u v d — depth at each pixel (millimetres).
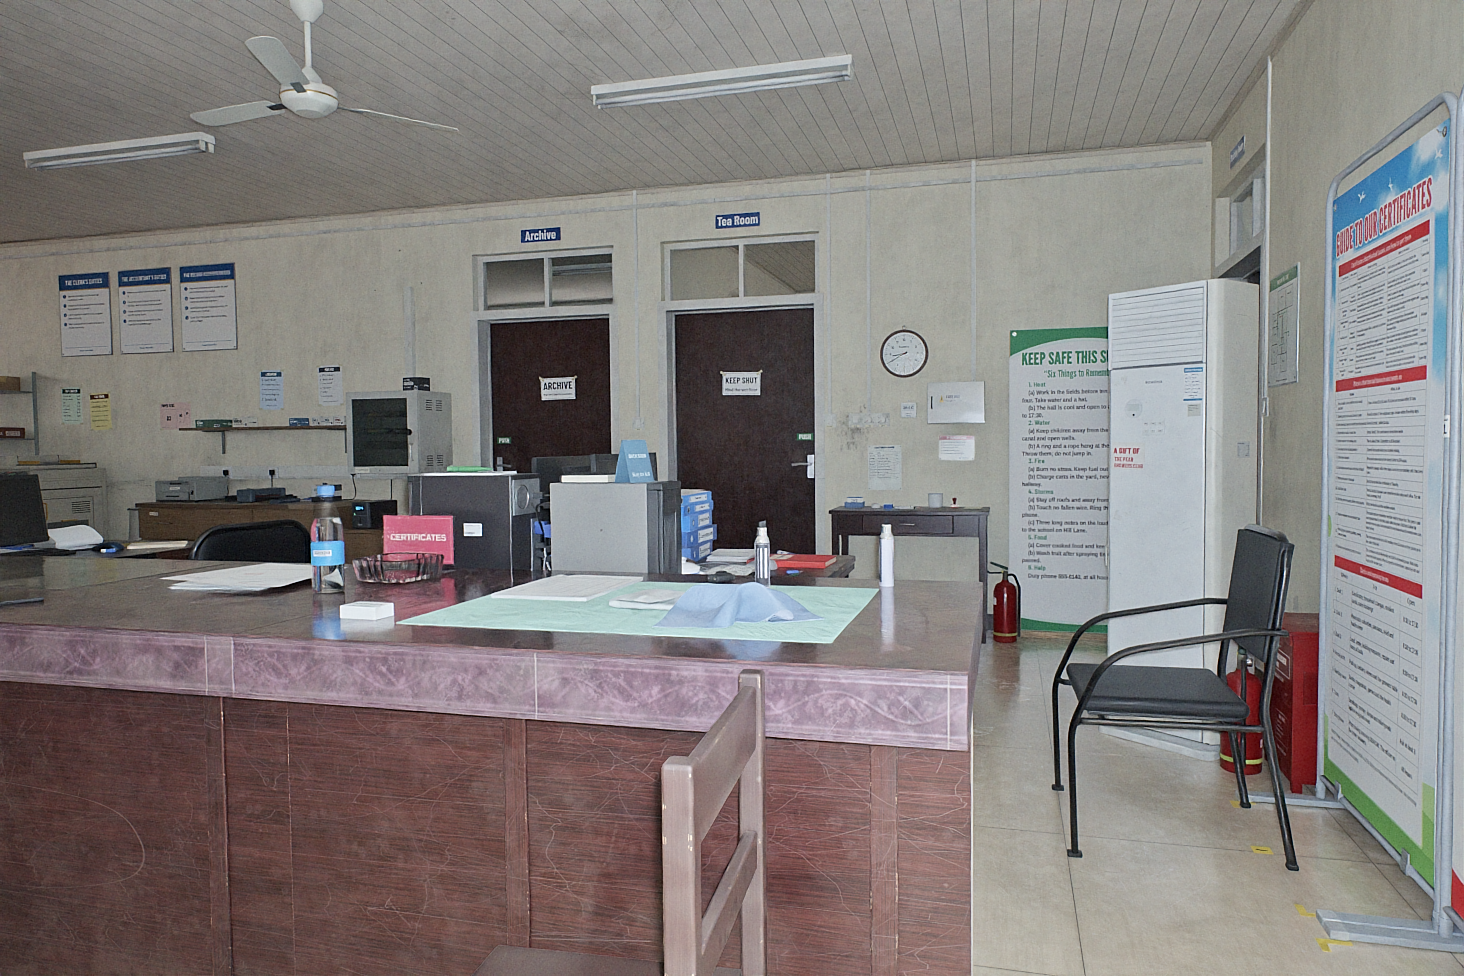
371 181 6180
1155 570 3645
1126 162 5613
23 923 1887
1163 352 3600
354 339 7053
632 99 4527
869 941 1438
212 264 7348
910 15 3852
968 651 1394
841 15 3845
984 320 5864
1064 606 5678
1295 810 3015
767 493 6436
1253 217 4854
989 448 5889
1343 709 2855
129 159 5386
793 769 1457
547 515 2878
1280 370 4083
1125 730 3754
